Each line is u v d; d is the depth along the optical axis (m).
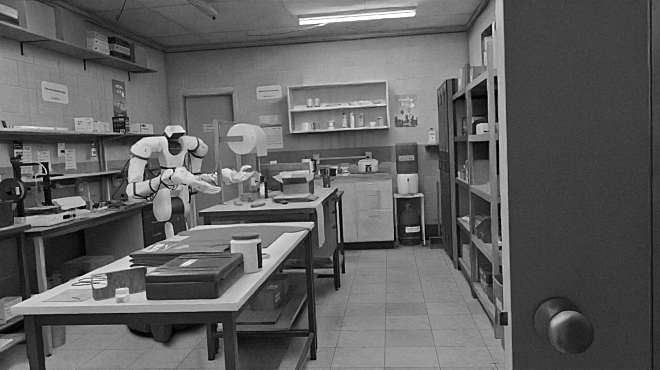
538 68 0.694
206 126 6.965
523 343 0.724
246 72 6.779
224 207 3.358
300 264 4.846
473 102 4.980
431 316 3.777
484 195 3.488
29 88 4.232
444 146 5.372
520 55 0.694
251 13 5.391
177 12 5.212
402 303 4.117
